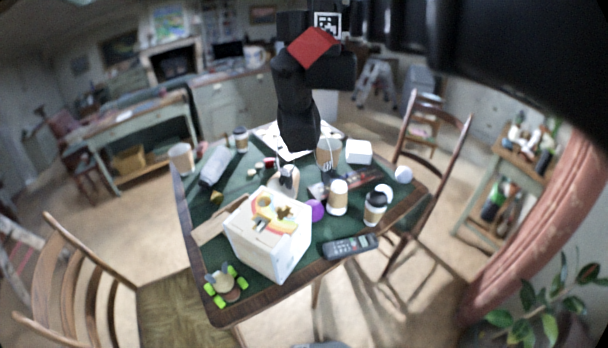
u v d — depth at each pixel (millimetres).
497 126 2253
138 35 4061
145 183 1935
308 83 210
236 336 676
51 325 585
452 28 62
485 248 1200
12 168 1526
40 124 2152
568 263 378
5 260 401
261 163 882
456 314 847
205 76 1923
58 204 1606
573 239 365
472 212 1250
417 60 3395
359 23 183
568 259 380
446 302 963
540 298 323
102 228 1419
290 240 443
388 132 2648
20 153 1653
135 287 666
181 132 2289
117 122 1414
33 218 1349
